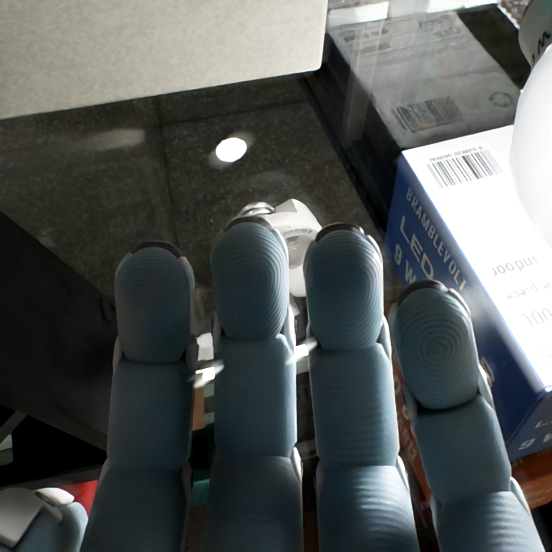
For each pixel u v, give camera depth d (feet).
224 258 0.369
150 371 0.389
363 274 0.346
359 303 0.355
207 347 1.156
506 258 0.821
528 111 0.576
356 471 0.377
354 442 0.379
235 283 0.371
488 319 0.804
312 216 0.974
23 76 0.609
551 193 0.549
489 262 0.818
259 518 0.366
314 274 0.352
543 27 0.655
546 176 0.552
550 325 0.763
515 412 0.800
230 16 0.623
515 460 1.088
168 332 0.378
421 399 0.342
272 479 0.390
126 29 0.602
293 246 0.947
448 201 0.879
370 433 0.379
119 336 0.393
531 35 0.676
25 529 0.306
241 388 0.402
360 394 0.378
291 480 0.399
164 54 0.634
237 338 0.403
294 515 0.381
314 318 0.375
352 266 0.344
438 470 0.344
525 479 1.073
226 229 0.385
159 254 0.369
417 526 9.738
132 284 0.361
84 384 0.792
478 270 0.812
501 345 0.789
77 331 0.843
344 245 0.347
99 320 0.924
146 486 0.377
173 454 0.395
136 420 0.389
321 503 0.379
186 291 0.372
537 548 0.316
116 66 0.629
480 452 0.336
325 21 0.661
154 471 0.387
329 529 0.359
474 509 0.330
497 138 0.947
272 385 0.403
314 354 0.397
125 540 0.347
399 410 1.302
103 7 0.579
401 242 1.026
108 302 0.972
